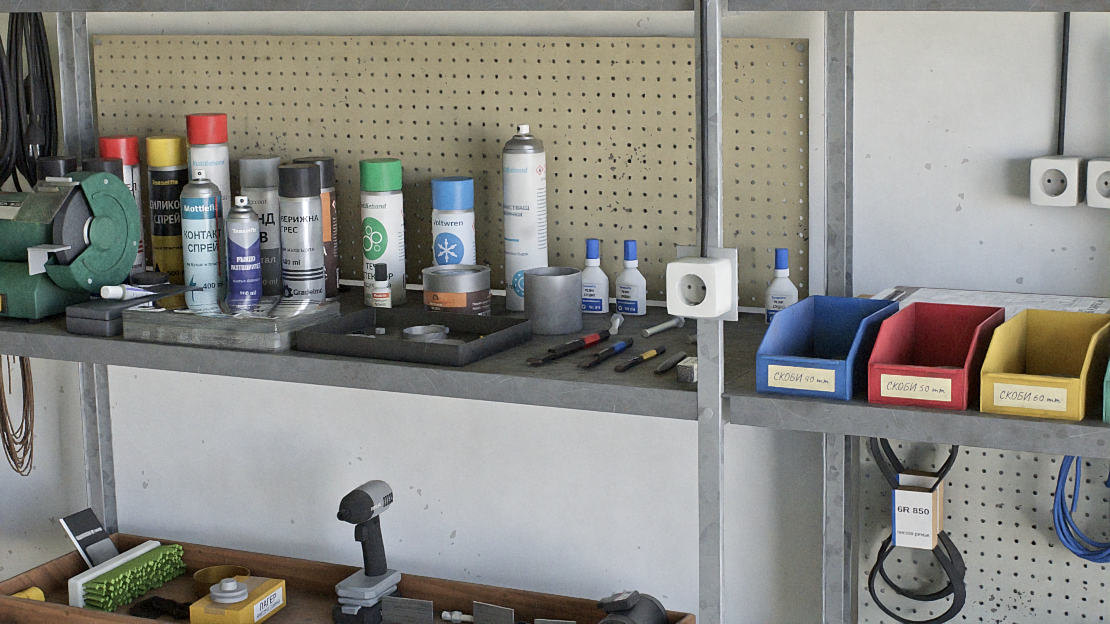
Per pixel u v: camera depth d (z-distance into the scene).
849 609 3.099
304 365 2.830
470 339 2.913
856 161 3.046
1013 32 2.907
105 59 3.530
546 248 3.135
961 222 2.990
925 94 2.981
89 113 3.577
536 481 3.389
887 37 2.991
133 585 3.442
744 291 3.074
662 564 3.311
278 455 3.615
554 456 3.365
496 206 3.237
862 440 3.032
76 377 3.791
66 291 3.164
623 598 3.100
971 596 2.998
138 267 3.398
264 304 3.236
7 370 3.864
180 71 3.463
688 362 2.635
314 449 3.578
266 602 3.333
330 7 2.710
